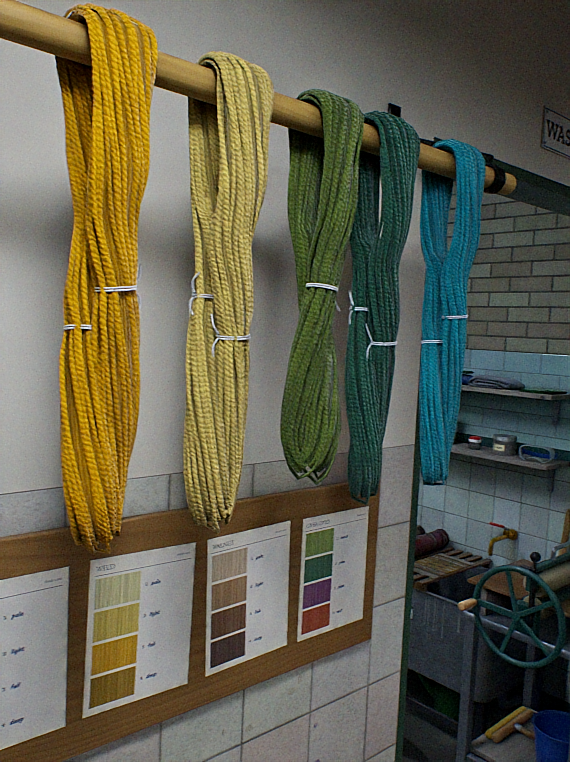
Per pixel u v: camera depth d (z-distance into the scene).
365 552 1.224
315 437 0.823
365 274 0.892
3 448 0.799
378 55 1.155
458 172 0.950
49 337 0.823
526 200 1.690
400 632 1.342
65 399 0.628
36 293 0.808
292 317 1.080
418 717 3.368
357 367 0.887
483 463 3.605
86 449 0.628
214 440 0.729
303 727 1.181
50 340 0.824
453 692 3.364
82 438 0.628
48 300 0.818
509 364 3.484
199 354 0.722
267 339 1.050
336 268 0.810
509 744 2.751
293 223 0.824
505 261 3.491
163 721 0.985
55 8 0.793
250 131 0.694
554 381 3.309
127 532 0.900
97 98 0.592
